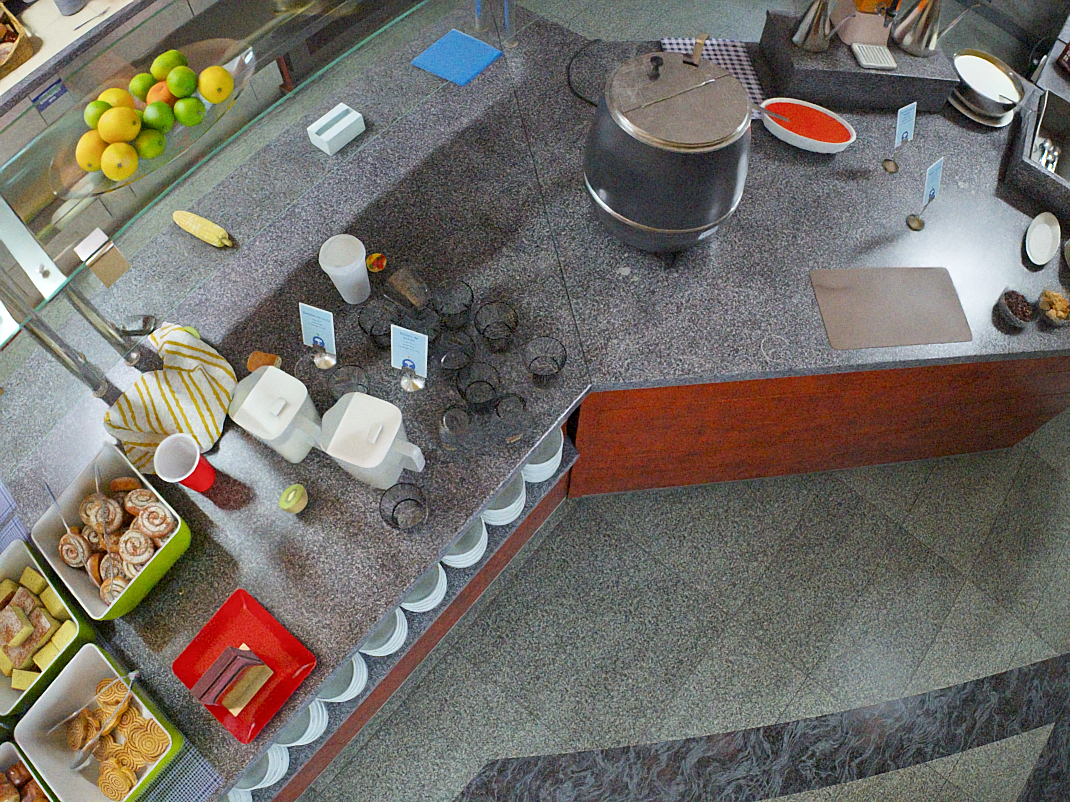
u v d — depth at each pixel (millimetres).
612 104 1278
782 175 1669
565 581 2156
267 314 1489
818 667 2046
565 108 1746
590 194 1455
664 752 1947
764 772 1918
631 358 1454
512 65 1814
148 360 1441
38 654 1103
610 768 1929
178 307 1496
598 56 1835
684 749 1951
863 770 1910
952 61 1766
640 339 1473
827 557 2189
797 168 1681
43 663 1096
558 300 1509
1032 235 1620
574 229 1586
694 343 1471
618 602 2131
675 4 3308
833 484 2290
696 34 3208
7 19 1990
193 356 1427
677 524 2232
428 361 1446
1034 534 2211
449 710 1992
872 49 1692
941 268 1567
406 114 1734
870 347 1474
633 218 1401
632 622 2106
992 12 3388
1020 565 2167
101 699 1097
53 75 1957
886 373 1591
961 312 1518
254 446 1365
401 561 1279
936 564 2175
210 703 1083
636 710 1998
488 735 1964
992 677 2013
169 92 985
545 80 1790
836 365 1457
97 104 932
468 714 1988
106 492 1280
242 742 1116
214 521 1301
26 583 1168
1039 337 1498
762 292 1526
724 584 2154
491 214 1601
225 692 1097
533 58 1827
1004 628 2079
